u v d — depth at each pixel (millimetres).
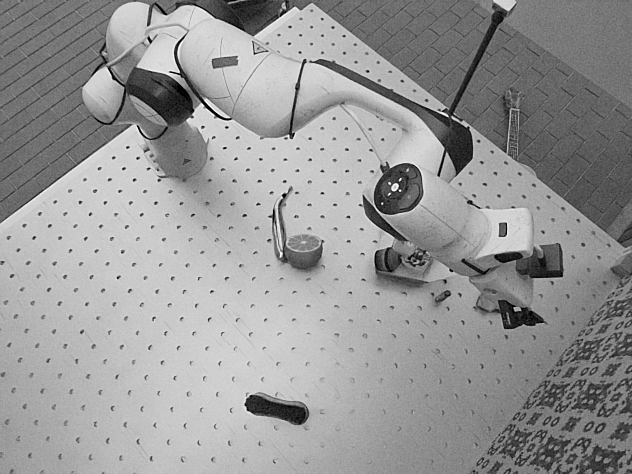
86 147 2241
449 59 2451
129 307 1081
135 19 631
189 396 1012
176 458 967
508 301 607
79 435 981
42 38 2483
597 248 1143
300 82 543
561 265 562
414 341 1059
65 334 1057
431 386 1024
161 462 964
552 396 918
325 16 1404
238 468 962
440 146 554
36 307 1079
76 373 1027
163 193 1187
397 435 987
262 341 1056
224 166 1216
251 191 1191
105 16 2547
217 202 1179
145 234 1146
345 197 1187
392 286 1104
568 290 1104
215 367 1034
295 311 1081
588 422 734
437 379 1041
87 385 1018
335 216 1168
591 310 1087
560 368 994
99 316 1081
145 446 975
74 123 2290
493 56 2461
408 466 966
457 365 1040
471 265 545
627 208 2149
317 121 1268
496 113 2336
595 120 2322
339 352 1049
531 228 519
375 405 1009
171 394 1013
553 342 1060
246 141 1244
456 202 502
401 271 1117
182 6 634
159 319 1072
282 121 555
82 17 2544
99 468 959
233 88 540
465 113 2329
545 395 949
